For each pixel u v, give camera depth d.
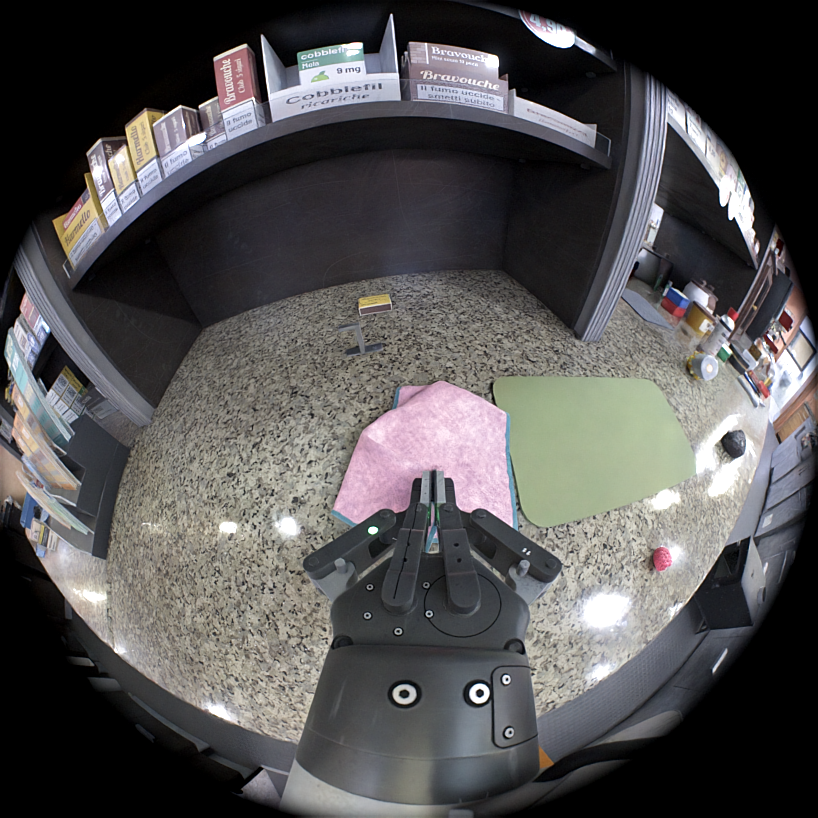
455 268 0.458
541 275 0.345
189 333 0.377
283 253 0.362
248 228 0.298
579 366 0.267
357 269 0.429
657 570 0.103
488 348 0.292
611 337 0.309
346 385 0.268
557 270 0.300
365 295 0.404
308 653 0.110
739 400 0.190
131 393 0.226
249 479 0.202
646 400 0.220
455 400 0.224
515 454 0.199
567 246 0.256
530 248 0.344
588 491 0.168
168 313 0.304
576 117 0.089
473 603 0.065
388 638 0.060
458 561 0.090
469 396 0.225
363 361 0.290
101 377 0.158
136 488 0.189
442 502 0.134
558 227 0.255
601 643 0.085
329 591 0.085
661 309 0.419
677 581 0.088
